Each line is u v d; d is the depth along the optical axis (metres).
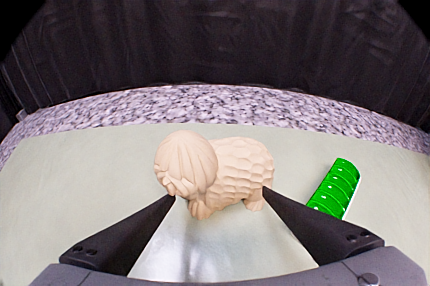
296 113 0.322
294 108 0.333
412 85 0.269
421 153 0.292
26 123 0.337
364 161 0.250
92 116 0.313
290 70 0.349
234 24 0.267
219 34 0.285
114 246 0.057
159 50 0.319
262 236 0.177
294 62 0.332
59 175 0.214
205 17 0.255
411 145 0.308
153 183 0.213
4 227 0.137
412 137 0.338
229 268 0.156
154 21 0.260
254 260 0.161
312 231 0.070
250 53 0.328
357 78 0.338
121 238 0.064
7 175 0.205
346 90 0.365
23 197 0.180
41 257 0.132
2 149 0.264
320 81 0.354
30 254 0.129
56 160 0.234
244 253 0.166
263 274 0.152
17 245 0.129
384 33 0.203
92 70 0.337
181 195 0.131
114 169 0.225
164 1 0.222
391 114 0.382
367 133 0.307
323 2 0.202
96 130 0.280
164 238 0.172
